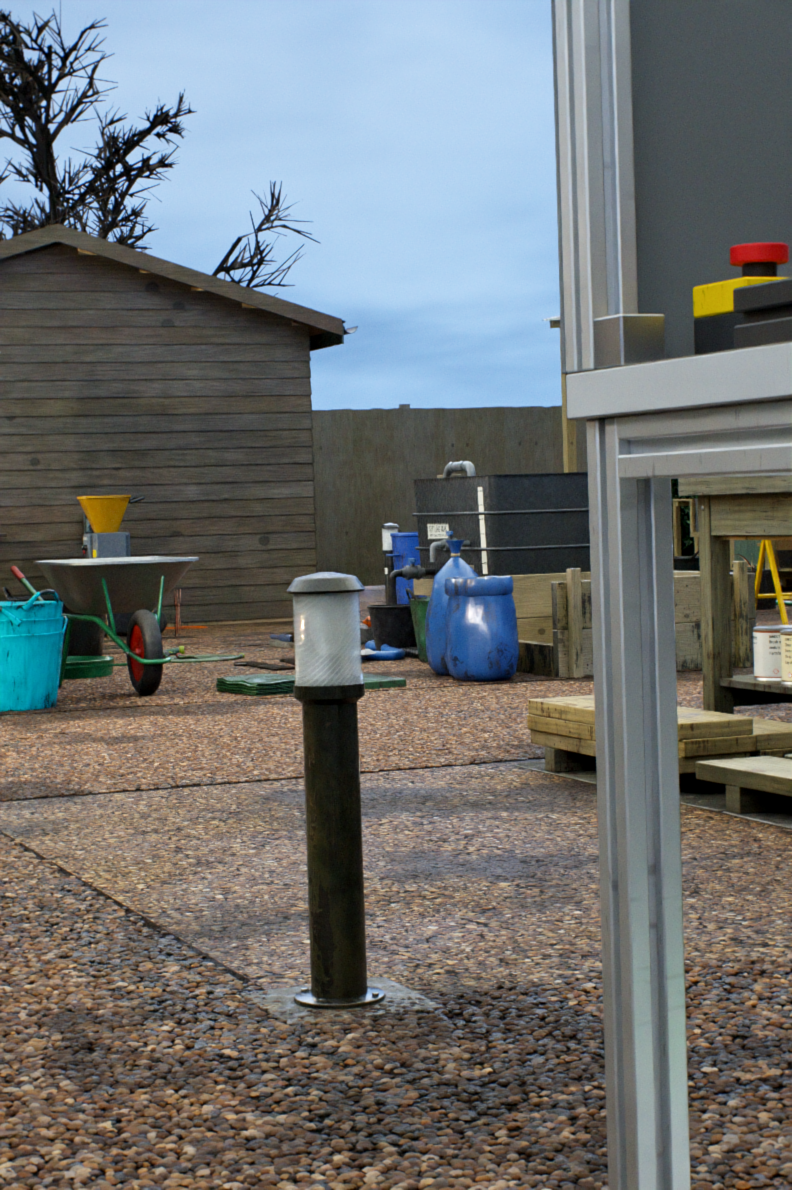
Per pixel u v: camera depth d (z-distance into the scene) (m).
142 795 6.427
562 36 1.601
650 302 1.648
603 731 1.614
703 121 1.662
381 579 22.244
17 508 15.668
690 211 1.659
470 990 3.698
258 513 16.314
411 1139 2.836
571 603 10.174
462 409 22.512
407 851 5.217
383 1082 3.098
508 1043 3.308
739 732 5.978
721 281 1.672
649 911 1.609
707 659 6.933
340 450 22.044
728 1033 3.314
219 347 16.176
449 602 10.231
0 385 15.599
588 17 1.576
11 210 39.620
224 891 4.747
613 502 1.585
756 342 1.411
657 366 1.501
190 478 16.119
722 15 1.666
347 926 3.594
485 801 6.053
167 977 3.855
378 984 3.744
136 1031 3.455
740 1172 2.635
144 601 10.255
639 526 1.598
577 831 5.446
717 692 6.911
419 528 12.629
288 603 16.424
